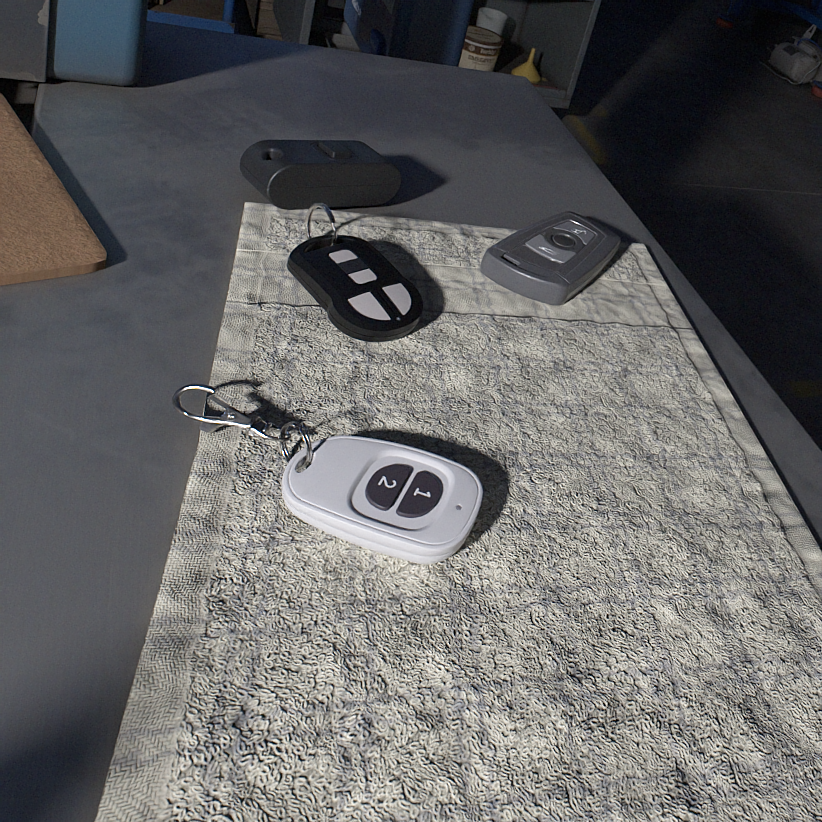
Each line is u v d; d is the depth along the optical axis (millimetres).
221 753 203
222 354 307
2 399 272
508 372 343
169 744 202
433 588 251
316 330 331
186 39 537
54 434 266
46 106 423
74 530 242
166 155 416
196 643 221
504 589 258
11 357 287
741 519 313
